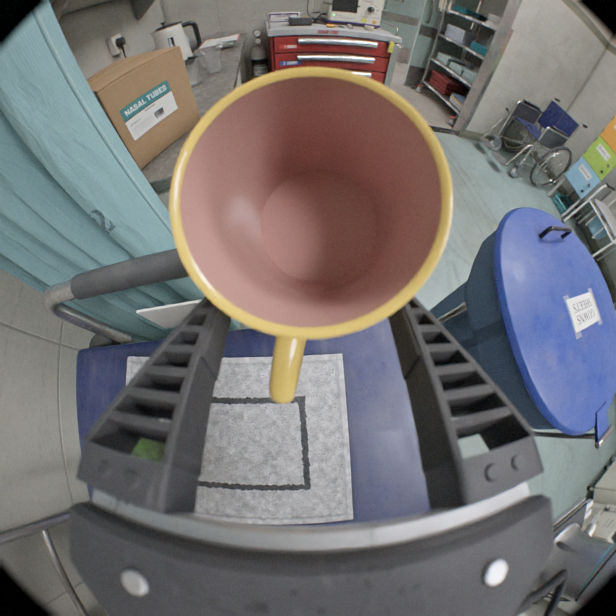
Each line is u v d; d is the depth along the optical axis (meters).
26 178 0.124
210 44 0.794
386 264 0.099
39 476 0.217
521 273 0.295
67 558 0.156
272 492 0.257
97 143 0.160
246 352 0.324
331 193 0.144
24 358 0.279
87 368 0.298
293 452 0.278
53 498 0.223
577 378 0.235
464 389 0.060
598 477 0.760
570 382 0.234
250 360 0.316
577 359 0.243
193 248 0.073
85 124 0.134
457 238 1.386
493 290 0.323
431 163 0.062
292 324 0.074
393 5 1.741
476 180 1.627
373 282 0.095
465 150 1.786
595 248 1.473
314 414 0.295
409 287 0.067
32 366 0.298
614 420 0.918
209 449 0.273
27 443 0.223
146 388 0.064
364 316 0.071
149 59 0.230
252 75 1.028
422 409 0.066
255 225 0.143
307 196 0.145
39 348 0.328
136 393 0.057
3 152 0.081
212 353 0.076
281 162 0.119
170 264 0.207
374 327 0.341
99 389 0.289
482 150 1.833
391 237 0.111
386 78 0.959
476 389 0.059
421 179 0.071
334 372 0.315
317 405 0.300
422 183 0.072
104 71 0.258
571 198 1.641
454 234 1.396
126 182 0.224
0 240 0.159
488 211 1.505
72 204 0.205
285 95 0.065
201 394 0.067
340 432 0.288
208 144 0.068
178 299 0.505
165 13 0.605
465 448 0.964
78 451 0.362
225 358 0.316
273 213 0.149
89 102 0.124
